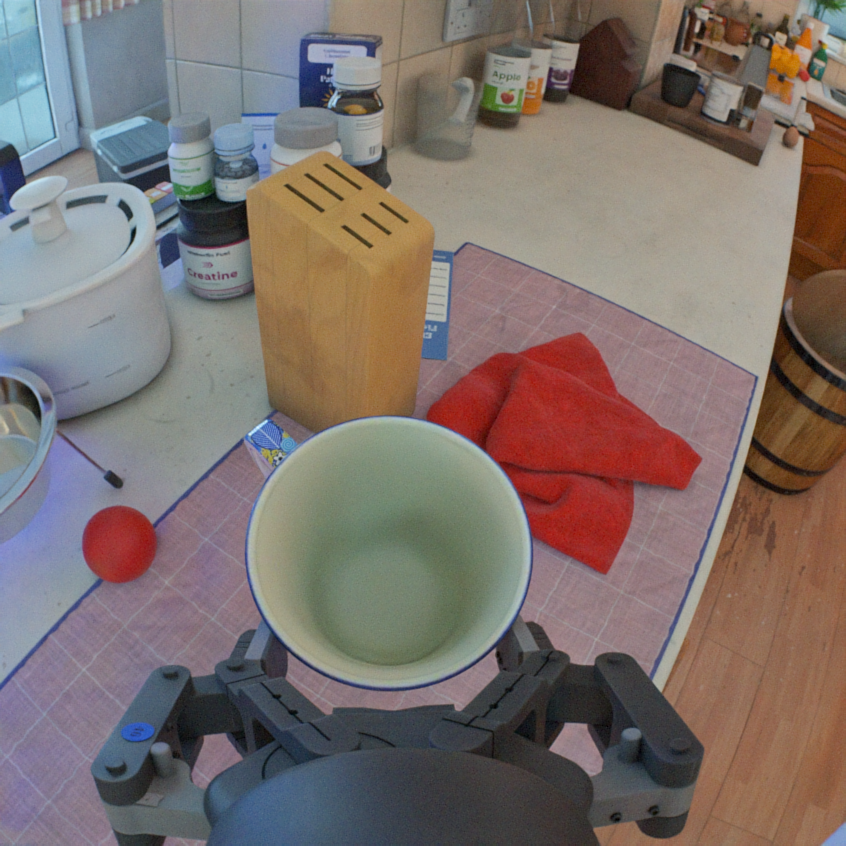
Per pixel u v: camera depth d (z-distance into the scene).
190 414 0.534
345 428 0.219
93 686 0.370
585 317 0.667
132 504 0.469
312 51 0.620
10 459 0.447
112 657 0.386
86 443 0.502
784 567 1.540
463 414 0.524
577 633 0.435
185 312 0.620
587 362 0.599
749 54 1.397
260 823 0.077
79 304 0.431
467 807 0.076
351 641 0.291
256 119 0.635
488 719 0.129
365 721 0.142
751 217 0.910
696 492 0.526
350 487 0.251
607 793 0.117
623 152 1.001
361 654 0.285
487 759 0.091
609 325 0.663
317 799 0.079
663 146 1.057
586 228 0.797
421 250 0.407
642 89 1.223
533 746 0.129
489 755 0.122
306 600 0.260
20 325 0.413
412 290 0.426
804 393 1.442
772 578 1.515
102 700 0.365
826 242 2.292
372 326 0.403
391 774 0.083
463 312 0.651
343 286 0.389
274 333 0.465
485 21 0.888
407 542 0.310
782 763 1.177
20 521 0.396
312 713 0.135
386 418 0.221
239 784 0.113
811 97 1.896
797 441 1.527
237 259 0.601
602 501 0.494
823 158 2.055
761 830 1.070
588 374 0.586
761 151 1.058
